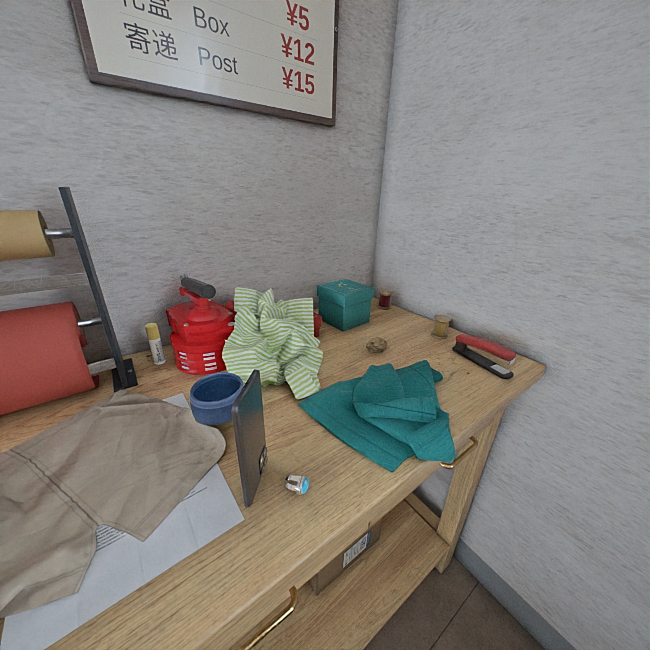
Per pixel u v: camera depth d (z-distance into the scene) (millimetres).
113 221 588
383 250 1030
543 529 796
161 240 649
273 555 317
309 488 389
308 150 779
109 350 663
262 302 652
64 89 489
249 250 778
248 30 597
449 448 426
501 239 715
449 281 853
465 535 1026
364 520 371
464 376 638
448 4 691
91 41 478
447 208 807
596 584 721
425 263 904
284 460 428
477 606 962
